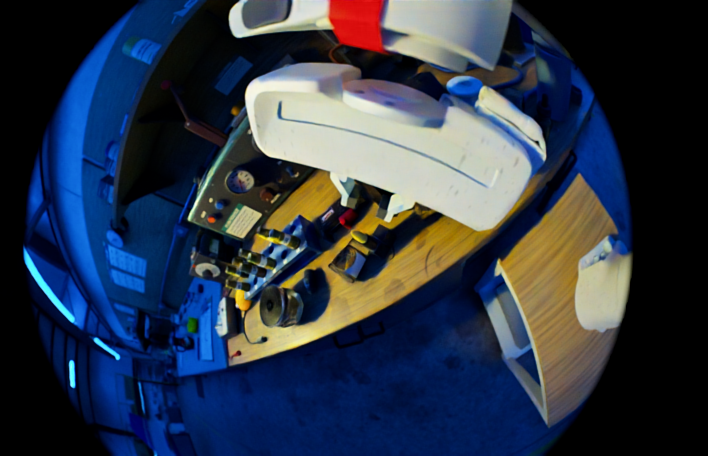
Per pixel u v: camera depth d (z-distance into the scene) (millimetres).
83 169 264
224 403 2046
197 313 903
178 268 1060
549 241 190
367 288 285
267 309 340
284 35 349
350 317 286
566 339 99
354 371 1095
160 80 204
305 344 333
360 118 88
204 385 2788
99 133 241
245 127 334
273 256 401
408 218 275
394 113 65
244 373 1891
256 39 332
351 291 301
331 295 325
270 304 339
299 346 338
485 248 713
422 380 799
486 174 76
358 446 781
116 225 367
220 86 429
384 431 756
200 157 612
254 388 1681
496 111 51
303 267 393
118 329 1579
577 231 131
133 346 2486
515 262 244
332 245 362
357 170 119
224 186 427
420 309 700
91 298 833
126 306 1164
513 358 415
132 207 591
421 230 255
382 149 98
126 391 3112
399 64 421
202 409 2697
